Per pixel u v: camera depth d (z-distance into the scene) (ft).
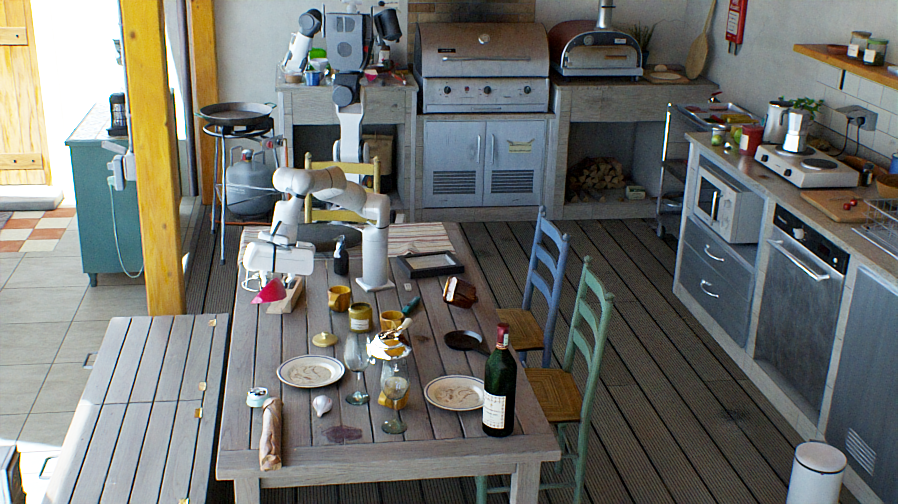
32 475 12.303
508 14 22.005
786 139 15.084
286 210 9.095
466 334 10.647
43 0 20.636
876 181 13.547
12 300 17.082
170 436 10.489
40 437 13.106
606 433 13.554
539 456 8.579
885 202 13.717
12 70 21.309
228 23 21.335
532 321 13.384
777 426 13.843
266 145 18.117
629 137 23.141
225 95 21.884
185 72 21.000
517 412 9.178
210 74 20.965
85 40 21.055
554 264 12.687
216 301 17.254
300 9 21.438
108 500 9.412
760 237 14.606
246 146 22.363
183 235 20.213
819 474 11.305
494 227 21.124
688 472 12.722
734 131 16.792
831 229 12.622
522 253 19.751
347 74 17.762
